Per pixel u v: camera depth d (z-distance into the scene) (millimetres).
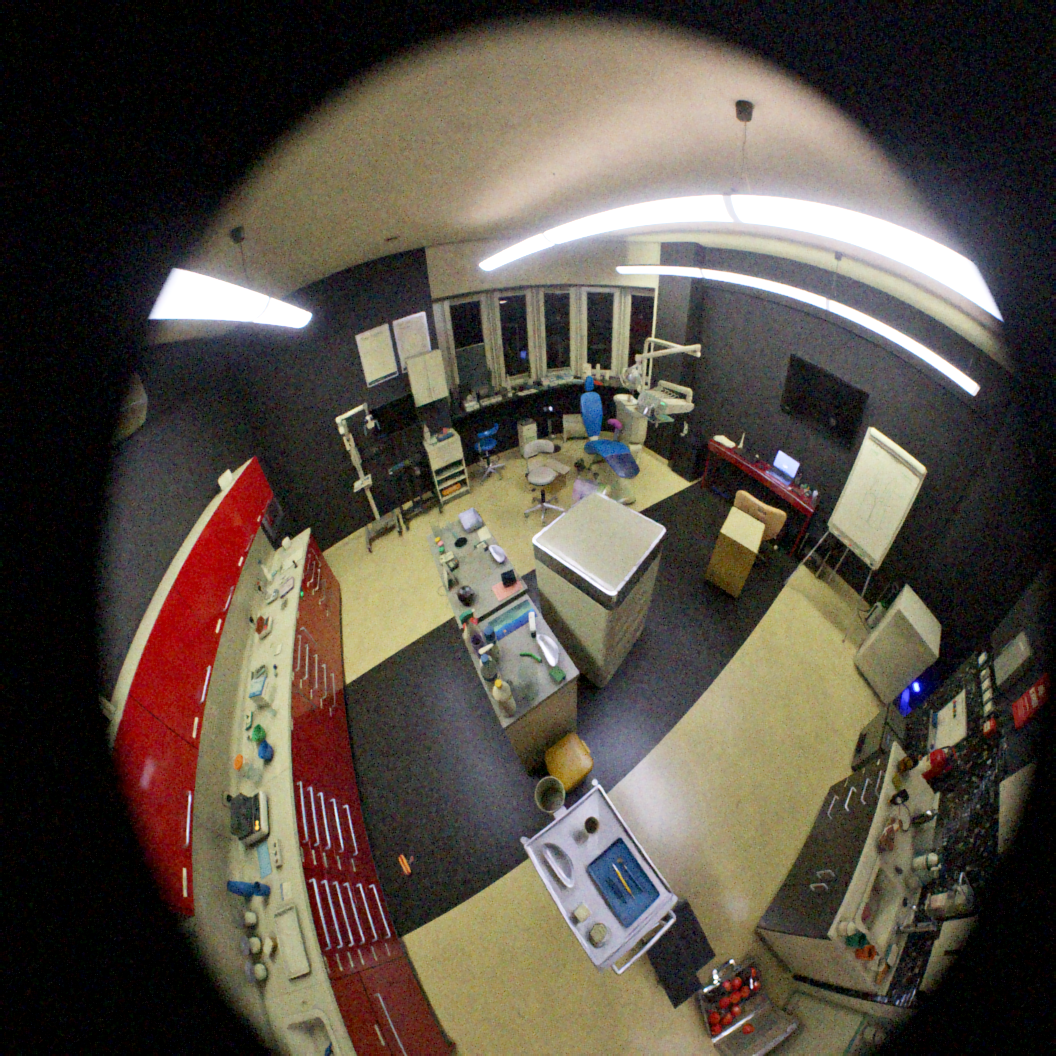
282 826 855
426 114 394
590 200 1630
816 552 3298
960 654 1487
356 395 2780
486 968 1172
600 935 796
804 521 3320
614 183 1278
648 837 1706
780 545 3564
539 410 4906
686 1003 999
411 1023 711
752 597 2986
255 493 1626
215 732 852
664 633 2729
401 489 3906
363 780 1839
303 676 1588
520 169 1045
